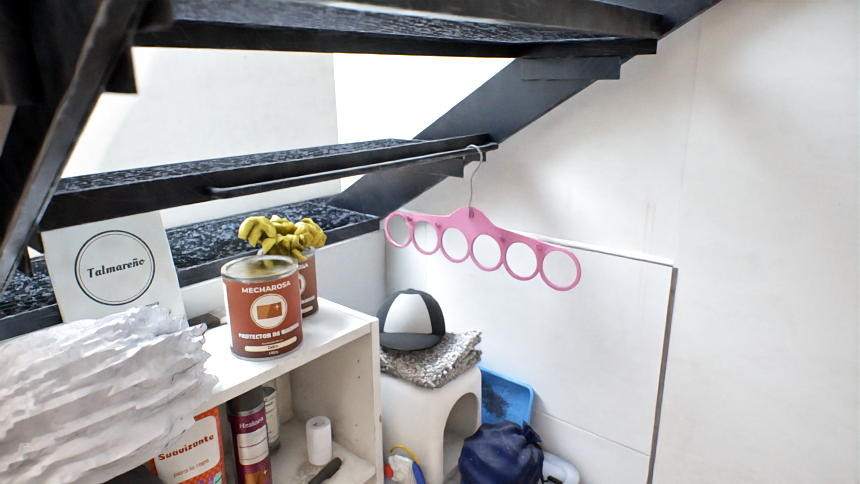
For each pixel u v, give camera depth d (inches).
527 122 38.56
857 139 28.71
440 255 48.46
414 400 40.68
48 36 14.97
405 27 24.86
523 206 42.33
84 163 65.73
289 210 52.66
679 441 38.48
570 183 39.51
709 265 34.70
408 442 42.07
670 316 36.87
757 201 32.27
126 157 69.25
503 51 37.27
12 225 19.04
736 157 32.45
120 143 68.43
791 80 29.94
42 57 15.57
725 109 32.25
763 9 30.01
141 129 70.04
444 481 42.09
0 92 13.88
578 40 34.07
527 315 44.07
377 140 45.19
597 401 41.86
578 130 38.30
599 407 41.87
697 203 34.34
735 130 32.17
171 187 23.50
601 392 41.47
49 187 17.42
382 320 42.73
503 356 46.53
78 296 31.71
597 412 42.07
